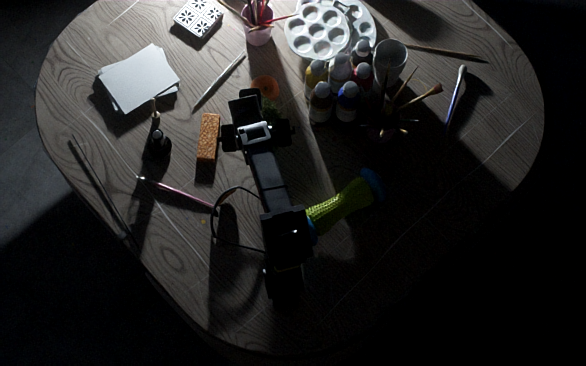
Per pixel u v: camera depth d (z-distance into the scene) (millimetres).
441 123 2544
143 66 2637
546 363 3058
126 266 3258
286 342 2382
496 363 3070
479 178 2488
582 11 3461
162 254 2476
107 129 2600
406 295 2439
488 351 3085
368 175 2420
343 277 2426
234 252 2466
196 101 2610
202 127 2568
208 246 2476
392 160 2520
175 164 2555
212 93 2615
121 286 3237
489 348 3087
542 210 3227
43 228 3321
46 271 3270
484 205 2463
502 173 2488
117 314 3206
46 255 3289
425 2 2665
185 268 2461
